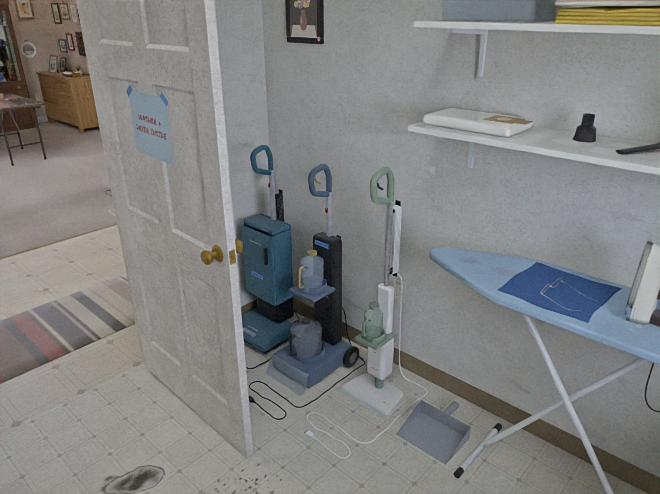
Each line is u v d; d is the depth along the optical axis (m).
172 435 2.396
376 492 2.113
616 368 2.036
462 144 2.188
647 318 1.611
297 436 2.388
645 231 1.816
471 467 2.225
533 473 2.195
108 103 2.175
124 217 2.415
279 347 3.006
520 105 1.974
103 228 4.601
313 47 2.573
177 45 1.705
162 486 2.143
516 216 2.123
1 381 2.734
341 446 2.333
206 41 1.574
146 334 2.666
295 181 2.966
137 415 2.513
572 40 1.786
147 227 2.270
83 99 7.893
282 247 2.841
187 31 1.627
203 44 1.589
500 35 1.945
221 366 2.183
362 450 2.311
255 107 2.877
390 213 2.268
